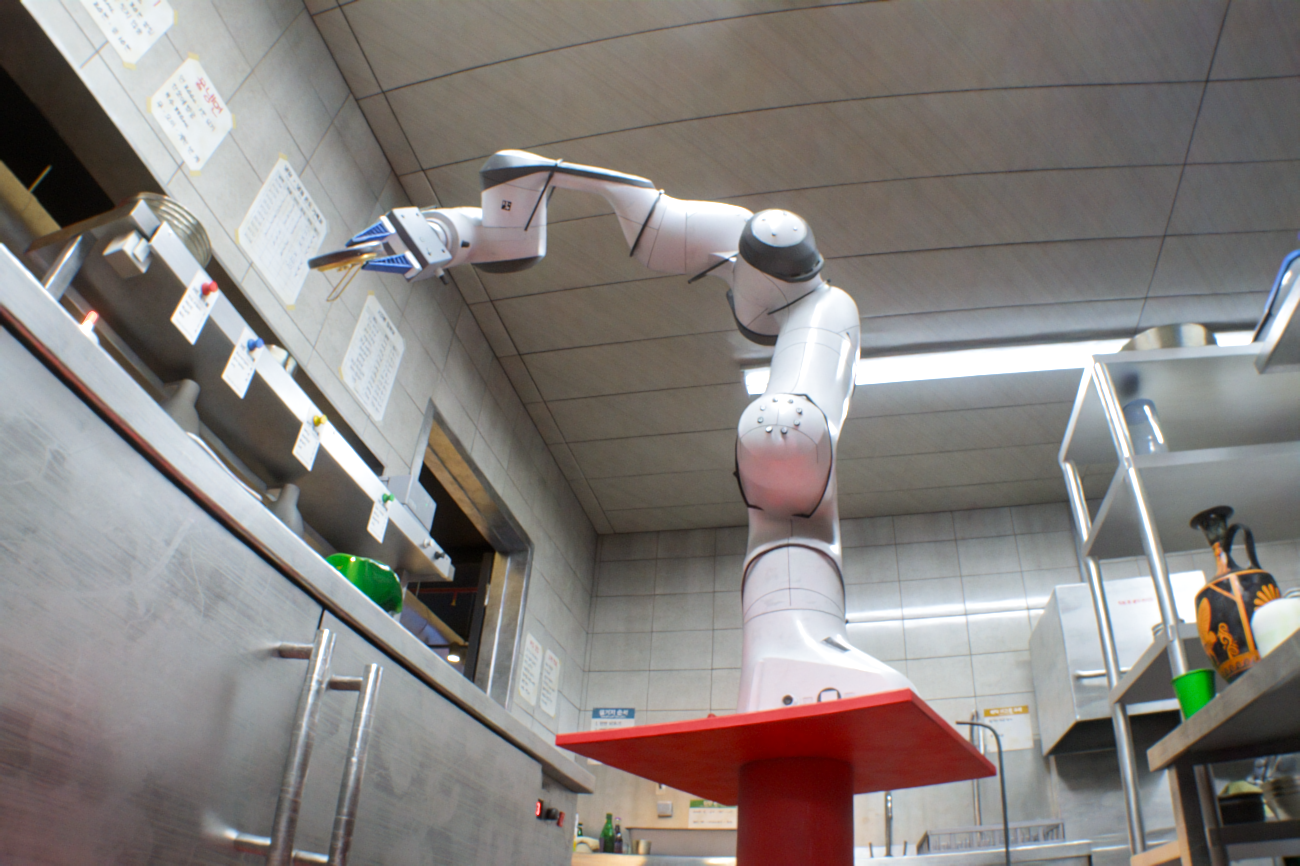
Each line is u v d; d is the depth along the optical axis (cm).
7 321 46.6
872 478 368.4
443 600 599.0
